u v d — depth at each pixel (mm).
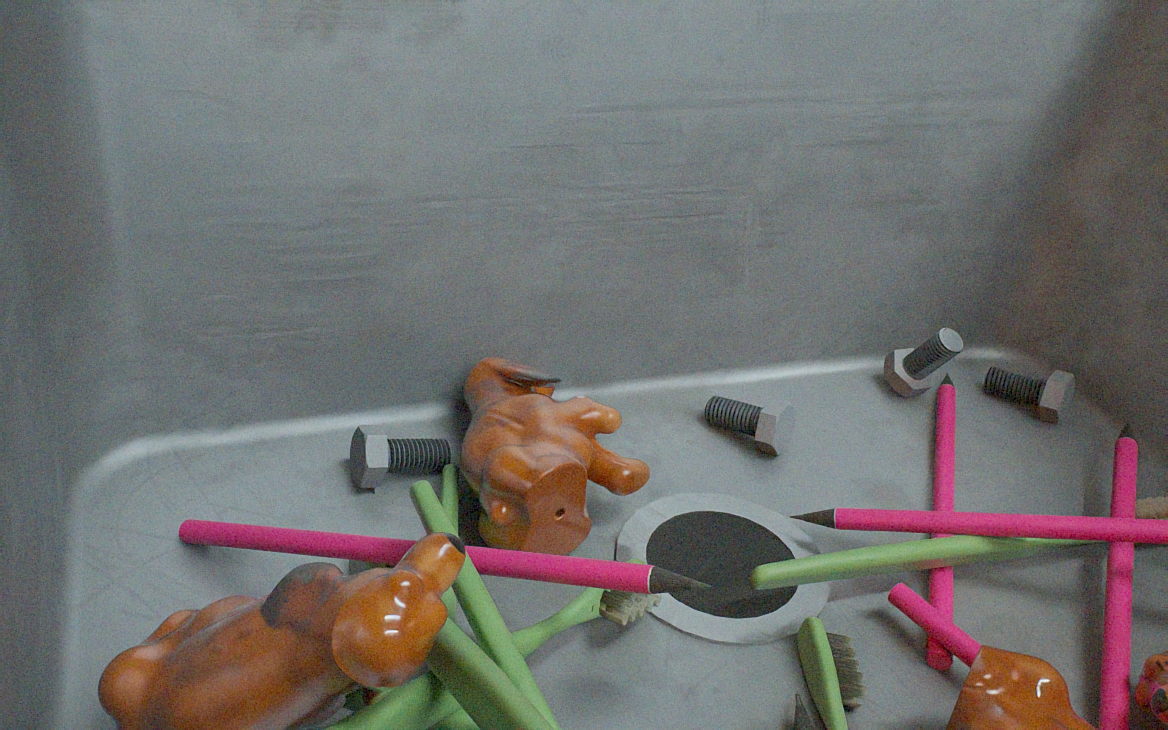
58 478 351
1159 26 429
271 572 349
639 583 286
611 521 385
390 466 385
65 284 347
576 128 386
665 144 401
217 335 382
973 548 366
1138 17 432
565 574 295
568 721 311
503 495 345
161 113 338
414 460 386
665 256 427
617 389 452
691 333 452
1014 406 476
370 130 361
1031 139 458
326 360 401
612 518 386
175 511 368
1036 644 357
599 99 383
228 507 372
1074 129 457
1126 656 339
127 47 325
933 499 408
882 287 474
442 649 260
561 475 345
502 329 420
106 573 343
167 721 252
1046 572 387
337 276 385
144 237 356
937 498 405
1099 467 444
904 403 469
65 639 319
